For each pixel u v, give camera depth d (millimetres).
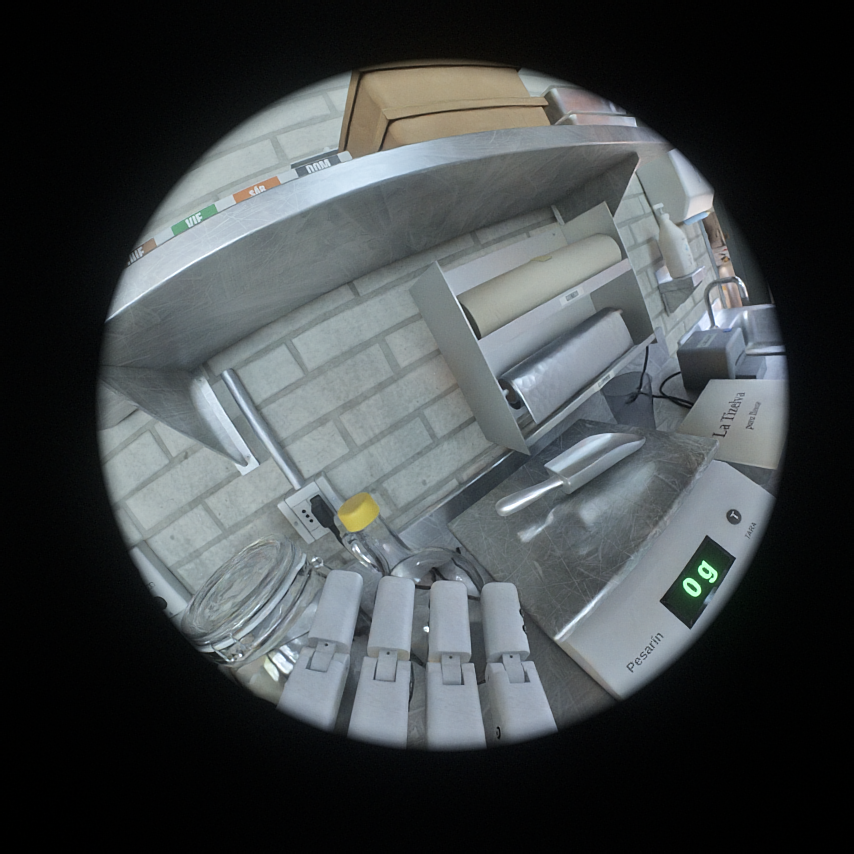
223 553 397
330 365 448
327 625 83
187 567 373
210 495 390
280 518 430
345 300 446
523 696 65
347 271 383
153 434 353
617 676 183
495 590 103
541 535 325
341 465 463
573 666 255
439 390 514
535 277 425
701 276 655
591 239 486
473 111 268
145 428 347
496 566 315
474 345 397
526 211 537
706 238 874
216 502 392
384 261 431
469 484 525
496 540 353
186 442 371
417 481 511
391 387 483
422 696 292
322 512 387
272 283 277
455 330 419
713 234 1897
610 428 438
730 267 1524
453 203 325
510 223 544
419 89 244
